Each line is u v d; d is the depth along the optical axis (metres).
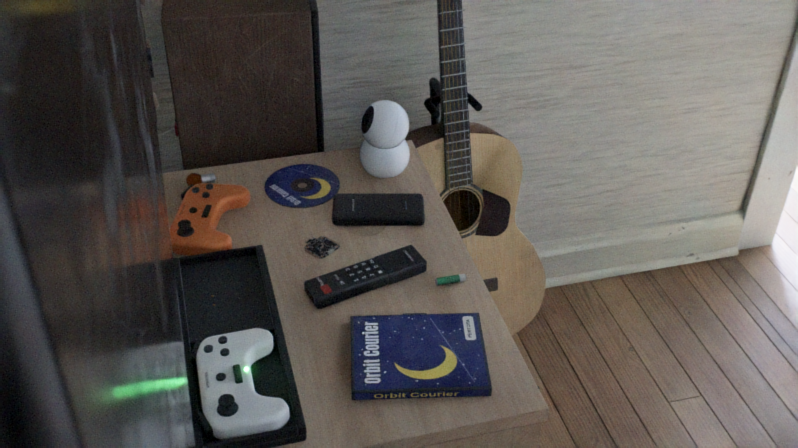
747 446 2.007
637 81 2.124
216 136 1.592
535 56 2.012
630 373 2.169
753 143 2.335
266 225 1.418
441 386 1.147
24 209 0.108
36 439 0.109
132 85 0.462
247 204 1.450
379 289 1.307
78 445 0.125
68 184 0.151
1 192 0.099
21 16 0.128
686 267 2.471
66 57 0.178
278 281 1.317
